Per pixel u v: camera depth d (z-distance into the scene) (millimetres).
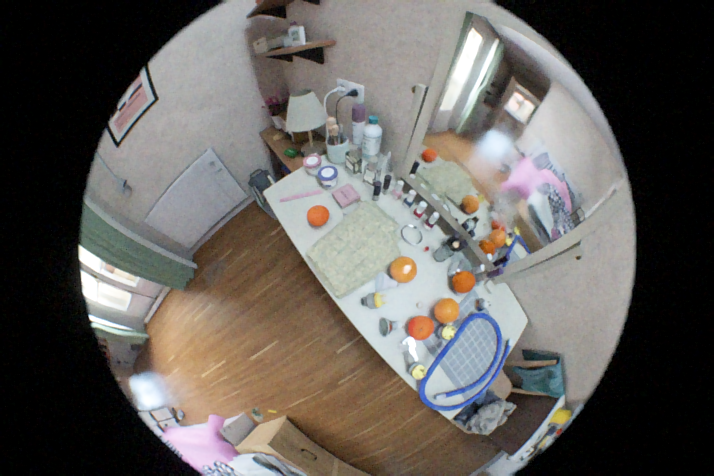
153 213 589
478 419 339
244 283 1154
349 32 245
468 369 347
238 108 689
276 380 905
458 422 408
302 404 845
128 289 533
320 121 612
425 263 464
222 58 308
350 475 405
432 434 707
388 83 356
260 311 1088
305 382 918
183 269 969
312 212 452
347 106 568
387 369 969
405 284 444
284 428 618
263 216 1358
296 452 456
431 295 433
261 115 852
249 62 455
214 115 601
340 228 462
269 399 833
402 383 926
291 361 972
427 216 516
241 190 1154
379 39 231
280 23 268
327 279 412
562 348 220
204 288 1114
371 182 523
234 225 1328
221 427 408
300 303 1123
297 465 329
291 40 262
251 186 1218
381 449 670
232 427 490
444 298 394
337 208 520
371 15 154
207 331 983
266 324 1057
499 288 434
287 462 326
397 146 535
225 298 1101
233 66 410
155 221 633
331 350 1015
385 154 617
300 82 648
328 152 548
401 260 403
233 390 815
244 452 294
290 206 523
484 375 325
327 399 875
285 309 1104
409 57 240
